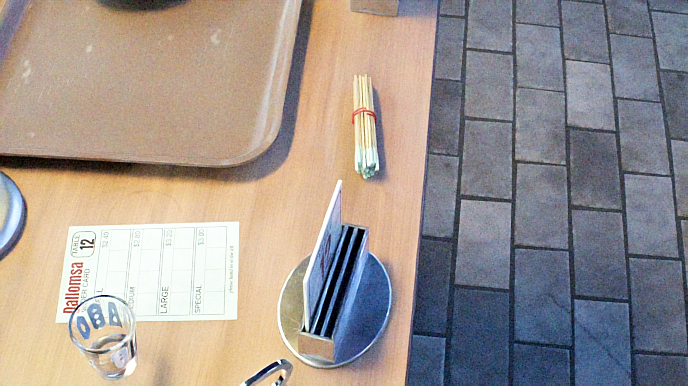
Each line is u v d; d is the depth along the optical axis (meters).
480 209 1.864
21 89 0.970
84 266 0.840
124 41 1.012
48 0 1.056
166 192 0.892
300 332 0.756
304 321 0.762
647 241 1.818
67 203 0.883
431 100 0.966
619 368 1.649
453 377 1.641
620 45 2.154
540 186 1.899
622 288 1.753
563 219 1.848
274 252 0.851
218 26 1.026
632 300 1.737
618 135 1.987
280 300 0.814
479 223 1.843
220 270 0.839
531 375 1.643
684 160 1.945
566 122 2.008
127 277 0.833
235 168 0.910
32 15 1.041
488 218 1.851
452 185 1.898
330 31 1.026
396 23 1.035
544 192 1.890
